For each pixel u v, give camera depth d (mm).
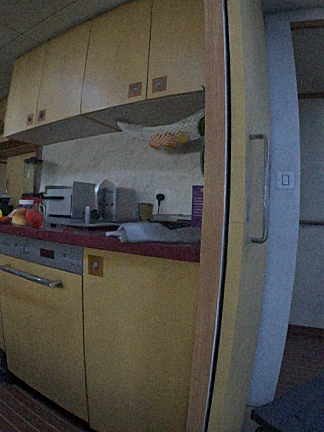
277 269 1155
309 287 2028
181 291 729
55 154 1847
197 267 707
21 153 2066
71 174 1762
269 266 1173
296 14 1059
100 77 1200
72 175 1757
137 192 1504
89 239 862
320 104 1955
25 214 1143
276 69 1132
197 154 1331
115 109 1193
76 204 1166
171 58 1015
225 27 577
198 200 1000
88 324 901
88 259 892
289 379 1398
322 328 1956
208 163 595
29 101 1485
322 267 1979
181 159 1374
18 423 954
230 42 565
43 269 1015
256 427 1022
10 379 1228
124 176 1547
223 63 571
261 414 922
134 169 1514
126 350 823
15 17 1170
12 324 1157
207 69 590
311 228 2027
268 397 1150
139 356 799
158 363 766
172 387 743
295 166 1113
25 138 1686
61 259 959
